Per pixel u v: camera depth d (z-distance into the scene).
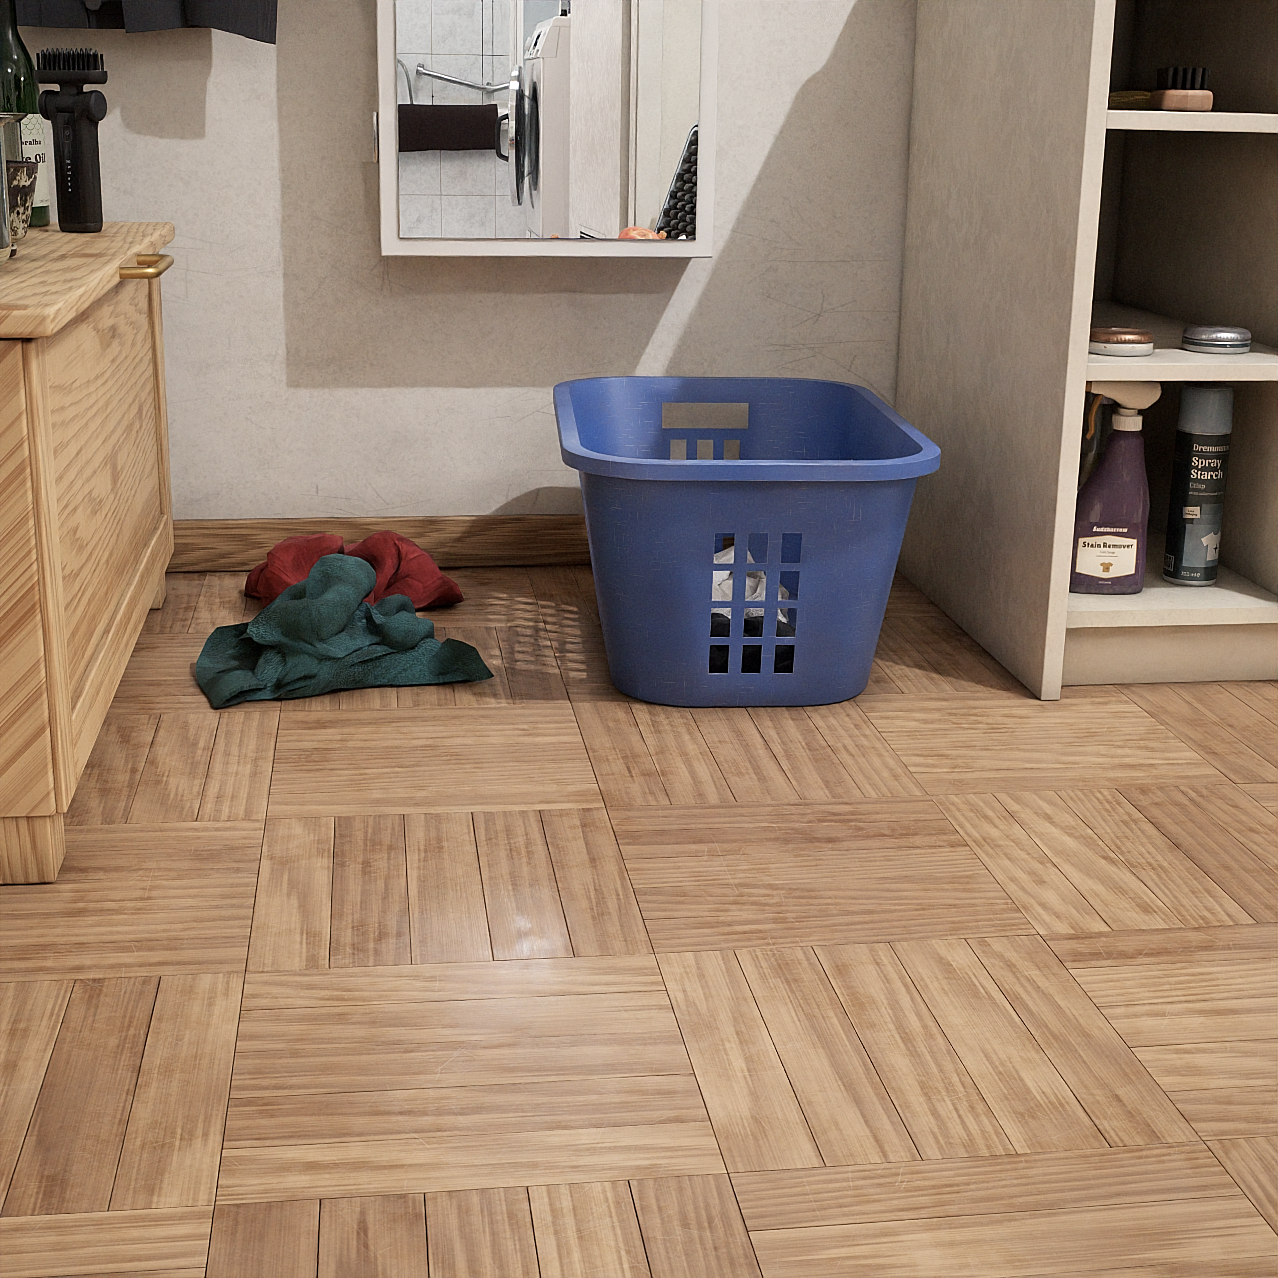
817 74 2.416
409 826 1.635
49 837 1.491
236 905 1.470
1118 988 1.359
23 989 1.326
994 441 2.135
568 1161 1.127
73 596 1.594
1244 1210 1.087
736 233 2.458
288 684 1.956
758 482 1.862
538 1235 1.053
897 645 2.200
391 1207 1.077
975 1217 1.077
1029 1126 1.174
